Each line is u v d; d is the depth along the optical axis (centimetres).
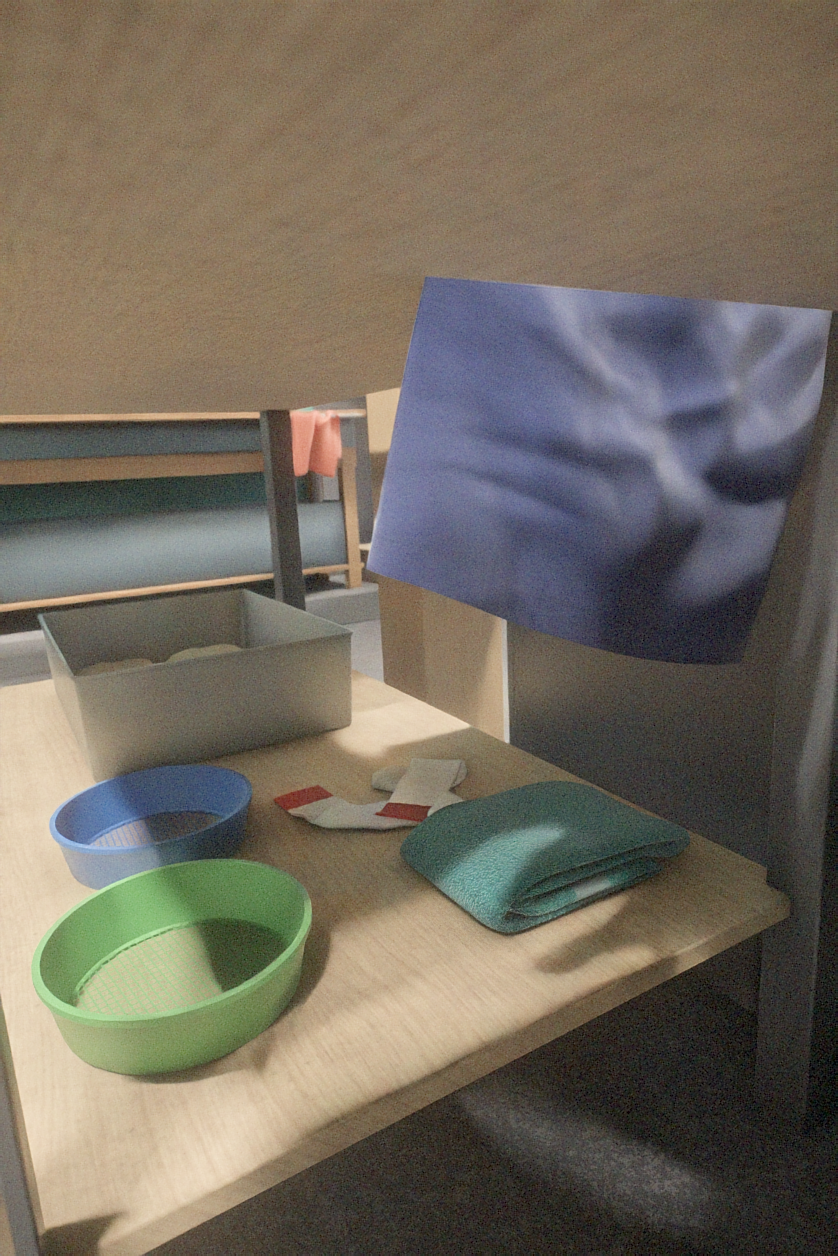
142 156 15.5
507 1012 51.9
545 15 11.2
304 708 104.9
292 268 44.7
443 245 23.0
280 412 154.3
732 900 63.4
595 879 64.2
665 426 40.0
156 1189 40.3
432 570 34.4
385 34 11.5
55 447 292.4
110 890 60.3
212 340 68.2
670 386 39.5
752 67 13.1
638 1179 63.2
